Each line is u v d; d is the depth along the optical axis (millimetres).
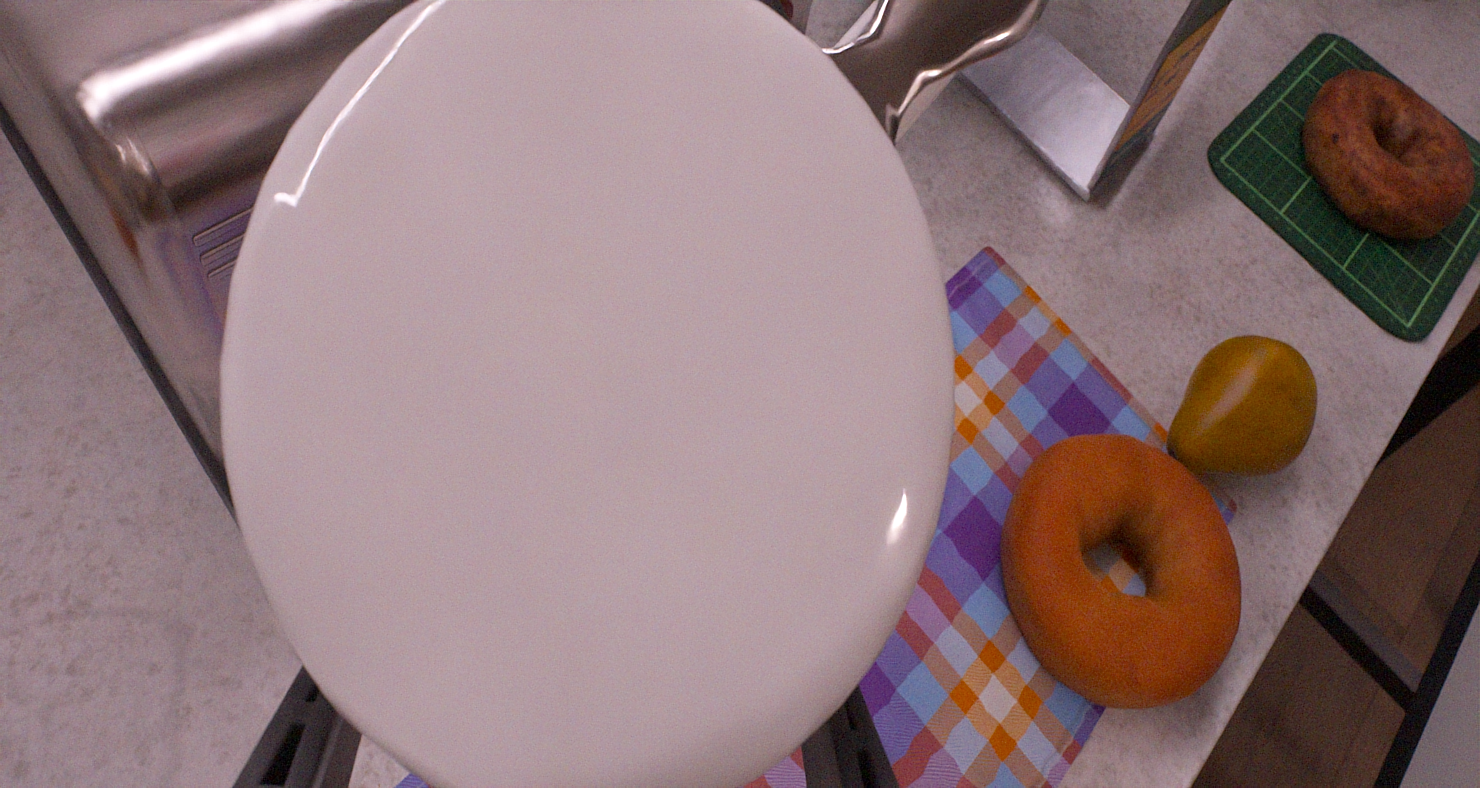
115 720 355
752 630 104
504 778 101
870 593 106
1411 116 663
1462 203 622
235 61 261
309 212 98
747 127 104
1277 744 1418
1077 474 446
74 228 402
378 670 99
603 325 102
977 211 581
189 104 254
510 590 101
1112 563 475
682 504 103
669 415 103
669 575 103
